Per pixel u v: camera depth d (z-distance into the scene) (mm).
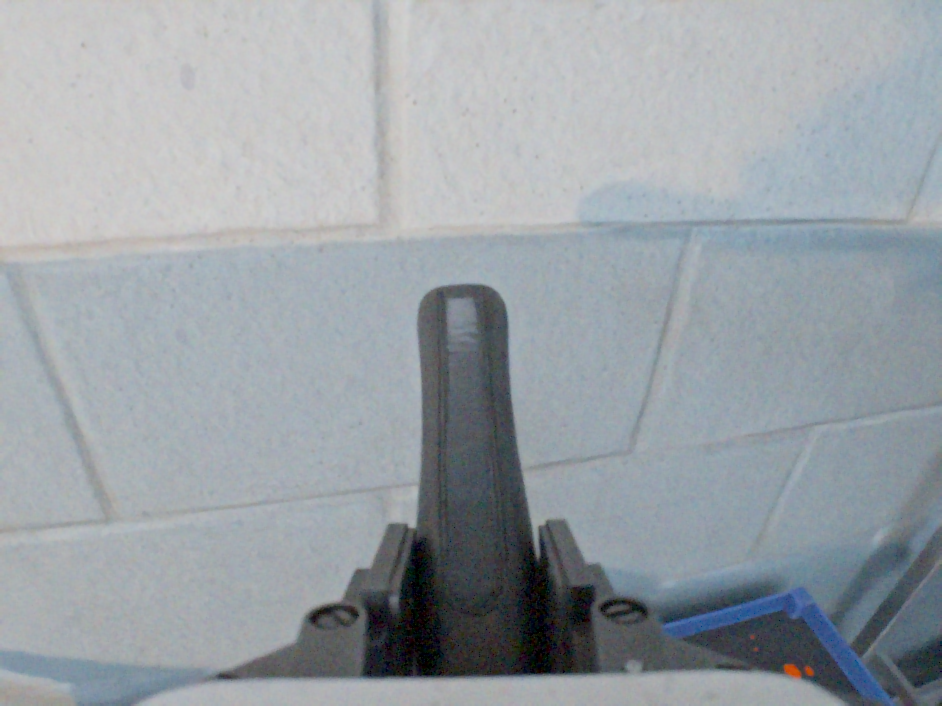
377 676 104
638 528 534
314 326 340
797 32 311
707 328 418
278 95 268
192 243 299
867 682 501
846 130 354
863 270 426
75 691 475
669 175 342
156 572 418
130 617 438
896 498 644
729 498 546
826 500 599
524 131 307
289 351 345
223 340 331
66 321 301
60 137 253
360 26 261
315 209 303
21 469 342
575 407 428
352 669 87
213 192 285
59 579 399
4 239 270
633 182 339
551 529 139
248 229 300
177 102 259
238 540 420
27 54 231
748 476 534
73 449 344
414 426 400
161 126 262
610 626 98
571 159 322
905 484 631
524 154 314
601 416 440
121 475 363
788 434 519
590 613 110
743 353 441
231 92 262
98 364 319
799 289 420
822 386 489
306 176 293
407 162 302
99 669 465
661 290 389
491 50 281
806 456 543
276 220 301
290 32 255
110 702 495
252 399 357
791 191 370
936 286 459
